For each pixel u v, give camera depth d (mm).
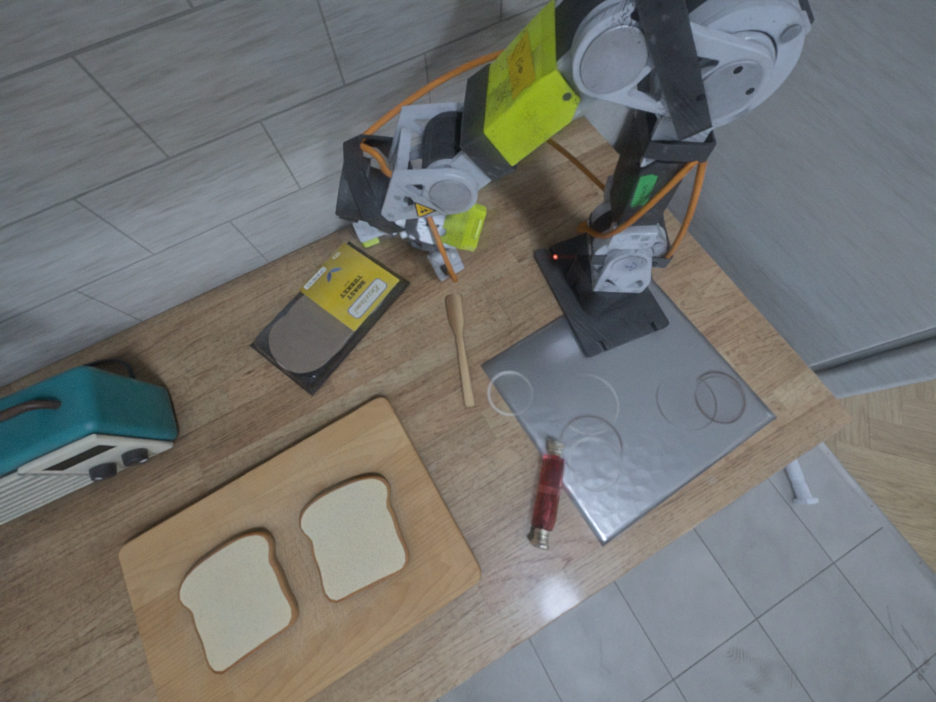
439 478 473
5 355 483
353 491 437
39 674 419
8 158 322
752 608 1193
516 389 505
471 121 280
